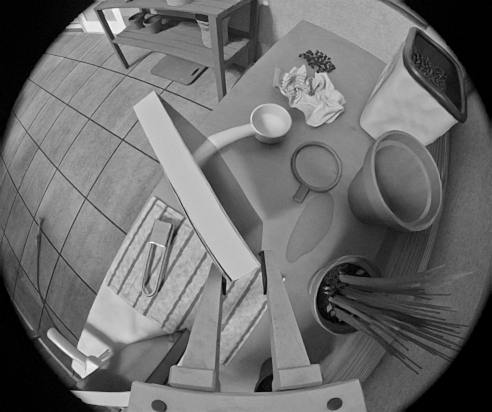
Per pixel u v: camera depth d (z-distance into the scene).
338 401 0.056
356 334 0.363
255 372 0.345
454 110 0.220
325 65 0.474
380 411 0.198
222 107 0.444
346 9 0.654
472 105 0.309
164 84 1.395
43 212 1.183
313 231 0.401
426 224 0.266
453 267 0.262
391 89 0.300
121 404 0.140
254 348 0.356
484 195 0.236
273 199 0.410
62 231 1.167
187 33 1.074
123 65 1.378
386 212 0.270
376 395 0.238
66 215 1.190
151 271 0.373
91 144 1.292
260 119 0.431
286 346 0.100
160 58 1.454
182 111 1.349
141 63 1.444
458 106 0.254
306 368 0.085
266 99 0.452
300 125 0.442
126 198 1.228
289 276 0.384
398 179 0.374
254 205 0.406
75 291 1.095
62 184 1.230
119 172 1.258
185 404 0.058
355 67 0.490
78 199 1.214
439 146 0.381
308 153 0.430
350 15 0.675
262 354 0.354
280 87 0.454
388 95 0.315
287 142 0.433
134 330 0.352
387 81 0.312
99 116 1.338
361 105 0.462
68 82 1.424
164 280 0.371
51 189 1.219
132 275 0.370
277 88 0.459
